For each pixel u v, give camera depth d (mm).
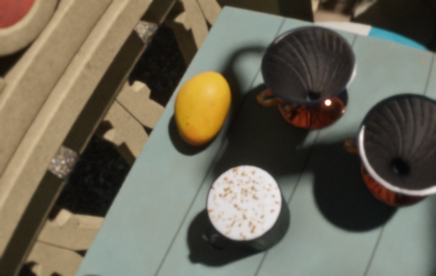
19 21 394
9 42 387
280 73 492
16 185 414
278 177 497
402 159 449
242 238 380
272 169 504
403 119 414
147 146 580
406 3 950
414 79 497
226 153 535
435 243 399
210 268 469
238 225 382
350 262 422
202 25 746
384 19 1056
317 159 491
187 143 561
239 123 550
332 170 479
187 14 690
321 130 507
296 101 435
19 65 409
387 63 520
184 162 548
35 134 428
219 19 652
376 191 445
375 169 384
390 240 418
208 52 626
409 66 507
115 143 625
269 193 389
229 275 458
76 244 607
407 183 385
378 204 442
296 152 504
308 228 456
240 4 932
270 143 521
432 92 480
